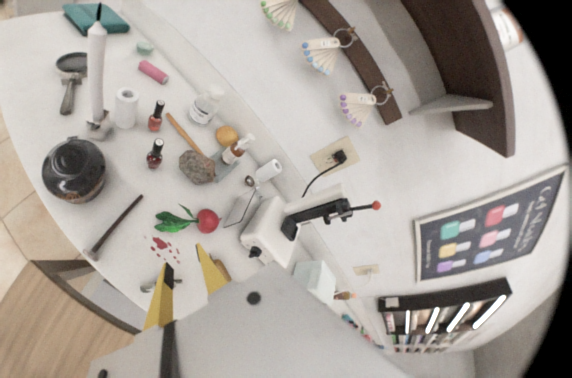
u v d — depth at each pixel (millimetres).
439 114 182
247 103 397
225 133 394
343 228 521
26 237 376
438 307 383
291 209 369
